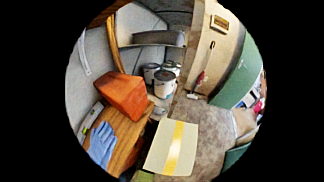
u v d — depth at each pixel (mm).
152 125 730
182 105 1029
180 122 335
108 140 97
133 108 149
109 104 209
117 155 79
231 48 471
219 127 693
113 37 142
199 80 922
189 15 251
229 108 937
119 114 190
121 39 218
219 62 731
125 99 111
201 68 944
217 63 759
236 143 324
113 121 162
